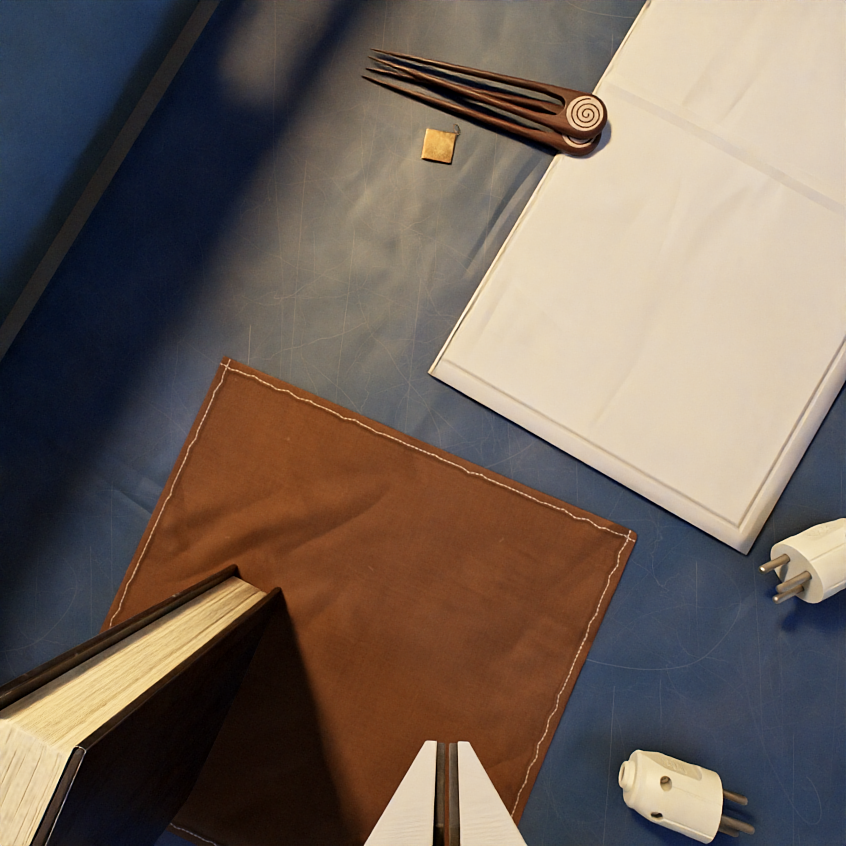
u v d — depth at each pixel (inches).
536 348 15.68
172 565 15.88
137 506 16.03
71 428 16.21
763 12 15.91
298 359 16.07
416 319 16.01
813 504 15.37
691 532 15.45
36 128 16.82
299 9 16.58
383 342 16.01
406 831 4.24
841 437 15.43
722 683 15.23
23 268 19.00
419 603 15.58
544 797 15.25
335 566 15.71
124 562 15.97
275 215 16.30
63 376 16.29
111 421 16.18
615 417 15.51
